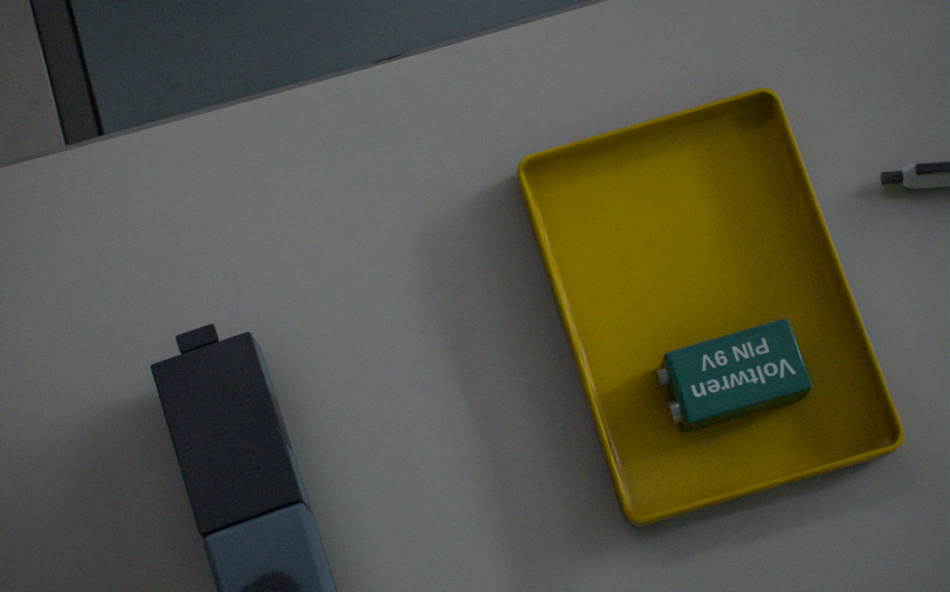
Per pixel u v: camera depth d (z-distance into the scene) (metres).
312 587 0.521
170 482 0.563
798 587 0.546
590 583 0.549
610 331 0.569
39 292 0.584
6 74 1.440
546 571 0.550
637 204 0.581
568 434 0.563
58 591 0.554
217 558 0.525
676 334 0.567
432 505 0.558
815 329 0.566
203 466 0.534
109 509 0.561
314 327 0.577
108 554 0.557
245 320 0.578
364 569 0.552
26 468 0.566
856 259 0.577
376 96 0.601
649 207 0.581
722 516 0.553
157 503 0.561
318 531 0.549
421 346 0.573
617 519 0.554
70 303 0.582
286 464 0.533
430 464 0.562
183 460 0.534
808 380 0.544
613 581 0.548
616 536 0.553
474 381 0.569
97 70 1.439
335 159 0.594
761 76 0.598
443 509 0.557
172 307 0.581
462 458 0.562
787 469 0.553
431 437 0.564
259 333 0.577
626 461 0.556
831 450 0.554
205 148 0.597
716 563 0.549
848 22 0.602
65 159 0.598
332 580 0.539
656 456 0.556
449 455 0.562
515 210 0.586
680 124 0.587
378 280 0.581
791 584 0.546
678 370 0.546
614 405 0.561
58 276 0.585
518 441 0.563
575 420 0.564
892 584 0.545
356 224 0.587
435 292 0.579
